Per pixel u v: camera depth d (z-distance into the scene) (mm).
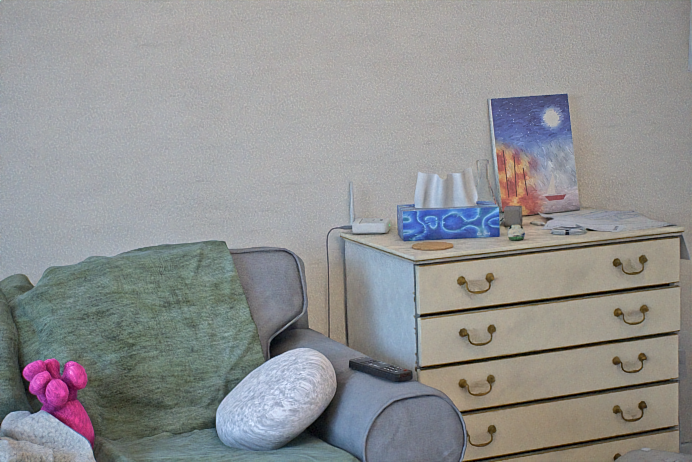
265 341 3621
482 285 3704
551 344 3796
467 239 3832
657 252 3886
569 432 3860
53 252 3764
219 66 3866
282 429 3264
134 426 3422
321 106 3986
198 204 3891
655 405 3950
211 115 3875
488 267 3704
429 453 3248
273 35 3911
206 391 3505
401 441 3218
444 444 3261
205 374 3513
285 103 3947
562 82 4252
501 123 4158
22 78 3681
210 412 3499
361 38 4005
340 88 4000
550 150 4210
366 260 3906
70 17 3707
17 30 3662
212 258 3614
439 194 3866
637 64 4338
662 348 3936
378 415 3199
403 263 3702
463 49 4122
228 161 3907
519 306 3747
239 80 3891
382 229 3954
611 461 3916
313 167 3999
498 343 3738
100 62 3749
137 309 3503
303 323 3862
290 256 3721
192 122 3858
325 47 3970
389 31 4033
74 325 3438
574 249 3790
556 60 4236
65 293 3473
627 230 3876
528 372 3791
